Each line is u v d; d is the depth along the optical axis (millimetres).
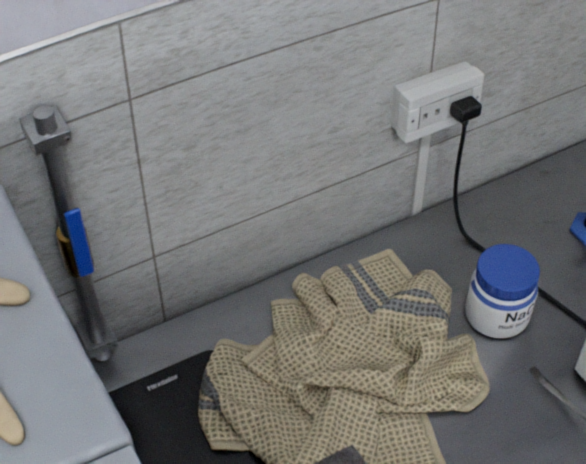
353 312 1254
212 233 1204
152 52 968
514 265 1194
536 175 1448
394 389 1133
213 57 1015
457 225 1376
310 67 1098
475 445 1124
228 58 1026
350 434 1105
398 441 1119
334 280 1281
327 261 1331
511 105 1349
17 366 627
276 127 1136
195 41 987
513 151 1430
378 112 1211
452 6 1148
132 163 1057
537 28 1262
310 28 1057
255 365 1186
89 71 943
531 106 1376
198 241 1200
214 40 999
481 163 1406
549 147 1476
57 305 664
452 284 1300
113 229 1109
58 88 936
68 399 609
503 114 1353
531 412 1154
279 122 1133
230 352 1198
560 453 1111
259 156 1154
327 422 1097
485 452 1116
